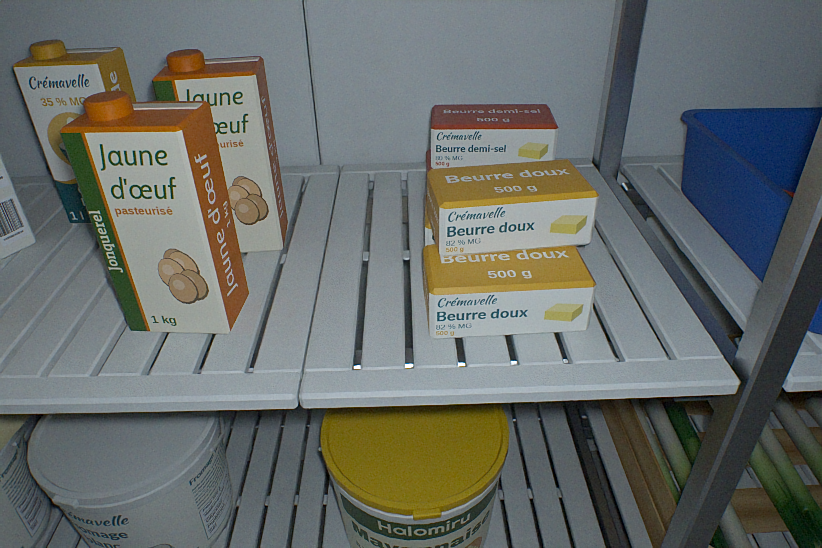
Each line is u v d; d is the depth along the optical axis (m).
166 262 0.469
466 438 0.699
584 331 0.502
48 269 0.607
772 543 0.773
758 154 0.694
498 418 0.722
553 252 0.509
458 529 0.669
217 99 0.529
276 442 0.948
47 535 0.813
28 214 0.713
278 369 0.473
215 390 0.454
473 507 0.660
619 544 0.799
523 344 0.490
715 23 0.727
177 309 0.496
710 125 0.677
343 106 0.782
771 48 0.744
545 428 0.955
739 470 0.502
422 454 0.681
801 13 0.720
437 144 0.637
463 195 0.488
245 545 0.796
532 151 0.635
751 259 0.560
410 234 0.647
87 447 0.700
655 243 0.648
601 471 1.116
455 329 0.488
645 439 0.790
